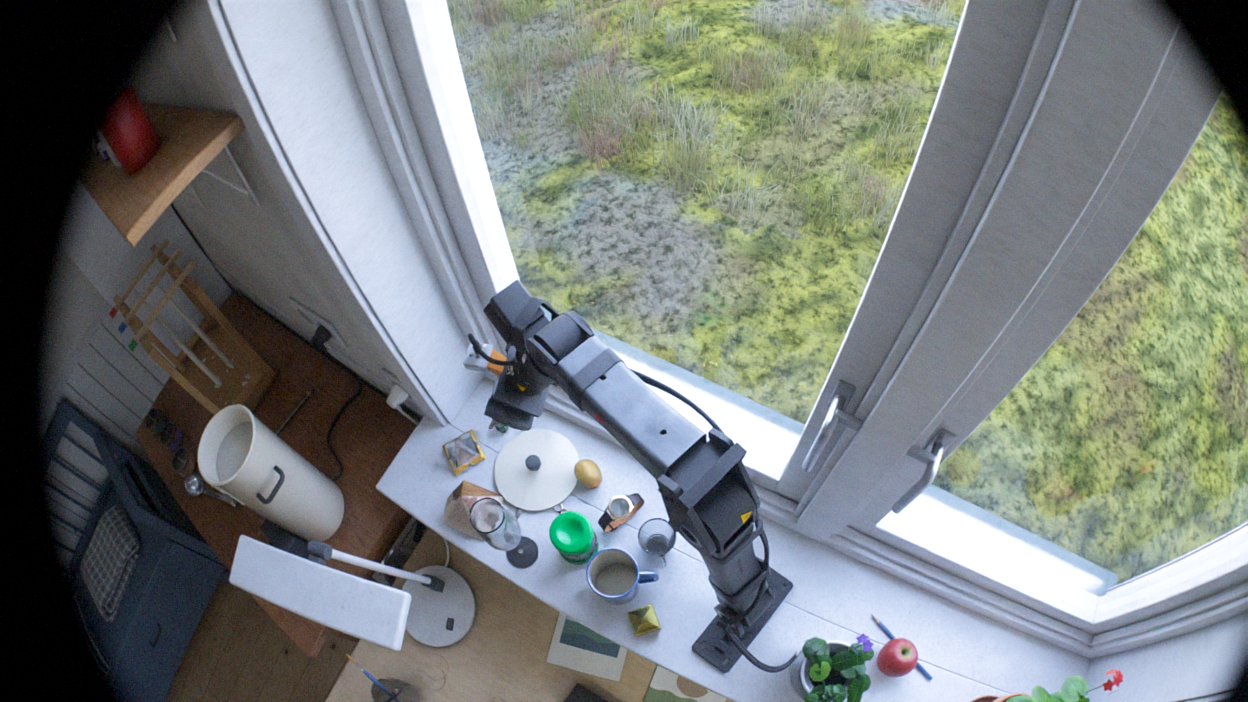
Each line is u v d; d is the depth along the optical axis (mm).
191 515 1012
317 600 617
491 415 780
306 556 977
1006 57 256
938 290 422
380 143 605
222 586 1739
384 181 648
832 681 782
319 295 852
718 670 857
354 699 959
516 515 976
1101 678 742
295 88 443
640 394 598
